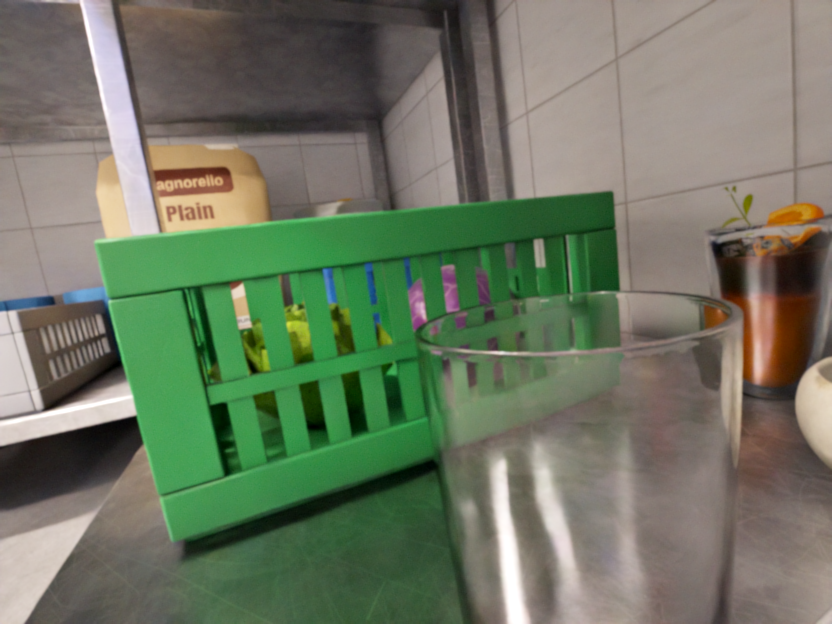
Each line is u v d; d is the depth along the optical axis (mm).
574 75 612
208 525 253
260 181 957
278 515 272
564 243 418
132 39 747
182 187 887
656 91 500
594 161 609
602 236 356
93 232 1154
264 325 259
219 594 209
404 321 295
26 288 1106
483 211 308
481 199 799
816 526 196
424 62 1013
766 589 167
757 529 200
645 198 542
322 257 265
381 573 209
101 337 916
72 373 739
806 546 185
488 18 774
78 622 201
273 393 372
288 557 230
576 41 596
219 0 656
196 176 902
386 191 1410
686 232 499
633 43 515
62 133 1060
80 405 638
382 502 271
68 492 763
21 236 1091
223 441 393
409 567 210
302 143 1352
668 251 526
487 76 745
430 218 292
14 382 606
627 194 567
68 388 713
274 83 1011
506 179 818
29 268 1105
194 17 662
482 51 736
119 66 533
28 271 1104
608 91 563
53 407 648
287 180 1345
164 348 235
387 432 294
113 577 231
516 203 318
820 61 353
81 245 1146
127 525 283
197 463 247
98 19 519
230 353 252
